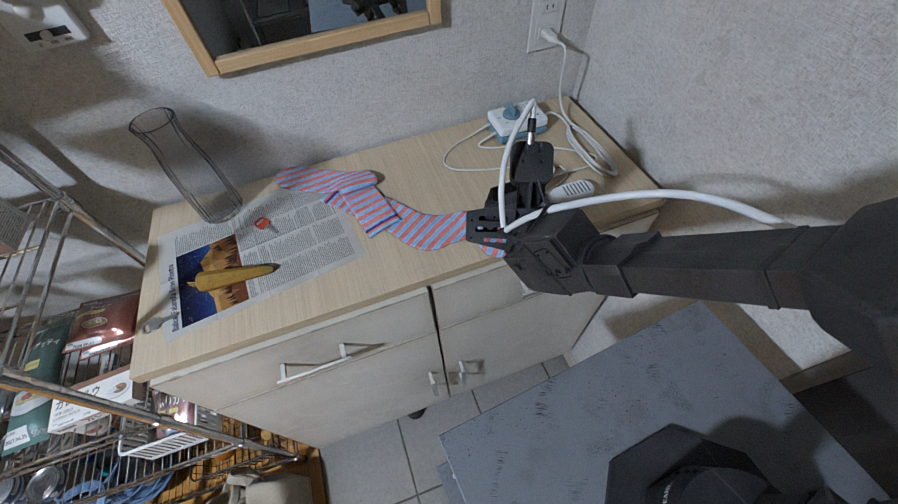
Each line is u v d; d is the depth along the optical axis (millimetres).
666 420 450
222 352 560
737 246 190
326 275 613
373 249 638
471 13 657
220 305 592
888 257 124
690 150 622
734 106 528
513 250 370
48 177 624
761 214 220
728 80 524
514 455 439
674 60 597
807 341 531
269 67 612
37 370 713
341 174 745
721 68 528
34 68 506
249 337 557
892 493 615
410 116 780
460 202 688
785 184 495
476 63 736
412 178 732
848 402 642
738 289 177
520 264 358
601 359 497
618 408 461
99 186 667
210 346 552
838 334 135
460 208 680
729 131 547
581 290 298
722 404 456
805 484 403
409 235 646
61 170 622
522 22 702
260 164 747
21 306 497
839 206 443
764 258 169
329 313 578
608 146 752
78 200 673
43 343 752
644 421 451
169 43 539
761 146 509
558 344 1183
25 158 589
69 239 727
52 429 651
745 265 172
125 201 707
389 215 671
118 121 596
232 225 689
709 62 542
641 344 506
